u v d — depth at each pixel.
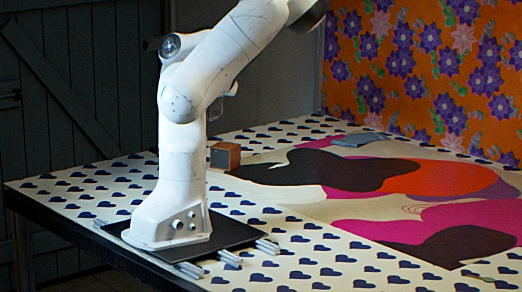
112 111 4.312
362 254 2.369
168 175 2.366
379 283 2.217
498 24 2.869
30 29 3.977
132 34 4.241
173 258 2.303
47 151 4.200
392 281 2.225
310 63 3.660
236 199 2.741
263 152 3.134
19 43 3.945
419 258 2.338
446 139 3.120
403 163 2.997
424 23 3.079
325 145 3.185
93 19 4.116
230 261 2.327
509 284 2.197
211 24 4.091
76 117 4.197
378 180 2.859
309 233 2.500
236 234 2.431
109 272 4.637
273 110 3.896
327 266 2.309
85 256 4.483
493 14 2.874
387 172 2.923
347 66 3.381
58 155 4.236
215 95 2.272
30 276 3.009
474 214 2.593
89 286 4.499
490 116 2.967
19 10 3.899
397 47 3.187
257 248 2.413
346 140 3.203
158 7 4.268
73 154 4.275
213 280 2.252
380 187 2.803
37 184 2.896
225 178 2.905
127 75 4.294
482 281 2.215
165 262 2.340
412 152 3.096
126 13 4.192
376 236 2.469
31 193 2.825
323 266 2.310
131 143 4.420
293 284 2.222
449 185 2.805
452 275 2.248
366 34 3.278
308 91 3.705
